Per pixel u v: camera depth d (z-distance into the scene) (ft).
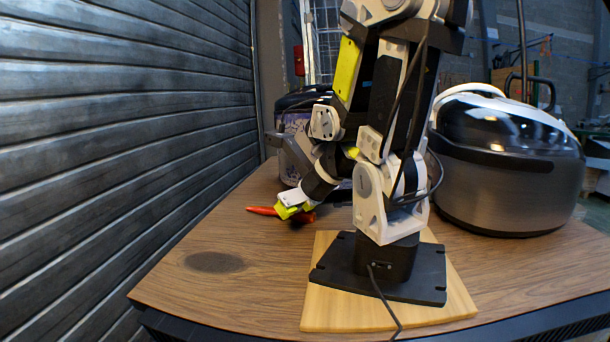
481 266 0.836
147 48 1.613
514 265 0.761
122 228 1.456
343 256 1.030
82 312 0.934
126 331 1.251
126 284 1.394
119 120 1.440
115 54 1.272
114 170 1.407
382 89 0.663
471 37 10.590
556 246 0.760
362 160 0.849
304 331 0.700
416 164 0.760
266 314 0.788
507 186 0.856
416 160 0.758
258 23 4.763
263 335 0.686
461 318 0.598
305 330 0.692
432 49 0.599
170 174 2.125
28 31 0.602
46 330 0.670
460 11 0.396
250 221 1.571
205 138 2.786
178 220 2.220
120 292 1.310
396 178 0.660
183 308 0.788
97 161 1.253
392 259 0.790
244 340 0.669
